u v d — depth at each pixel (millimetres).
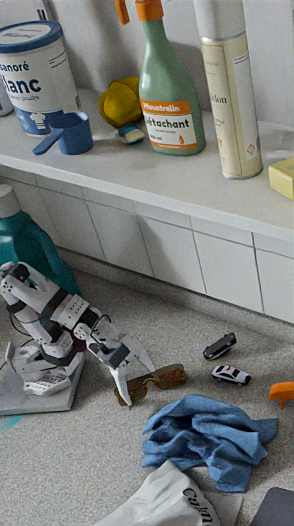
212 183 845
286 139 913
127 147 942
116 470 1107
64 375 1245
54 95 952
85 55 1082
